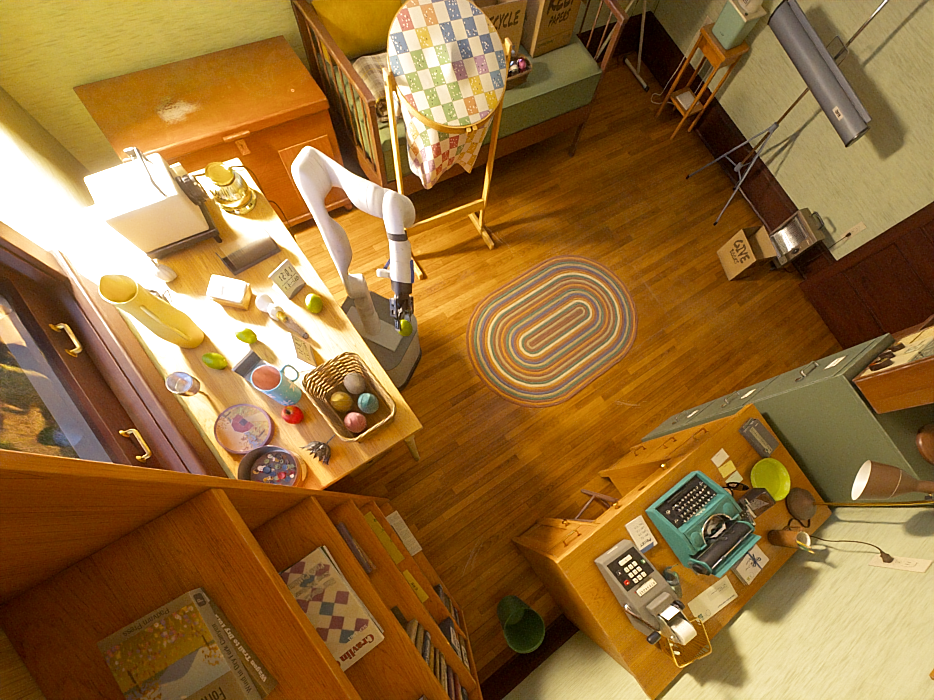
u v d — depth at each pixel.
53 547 0.278
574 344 1.982
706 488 1.047
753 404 1.205
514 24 1.502
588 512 1.835
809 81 1.700
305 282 0.981
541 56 1.678
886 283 2.030
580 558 0.997
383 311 1.491
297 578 0.573
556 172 2.168
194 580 0.338
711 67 2.212
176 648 0.296
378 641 0.580
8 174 0.828
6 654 0.299
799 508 1.139
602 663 1.254
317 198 0.773
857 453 1.066
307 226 1.803
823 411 1.078
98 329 0.753
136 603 0.326
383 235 1.876
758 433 1.161
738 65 2.108
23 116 1.132
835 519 1.186
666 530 1.002
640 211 2.244
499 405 1.840
